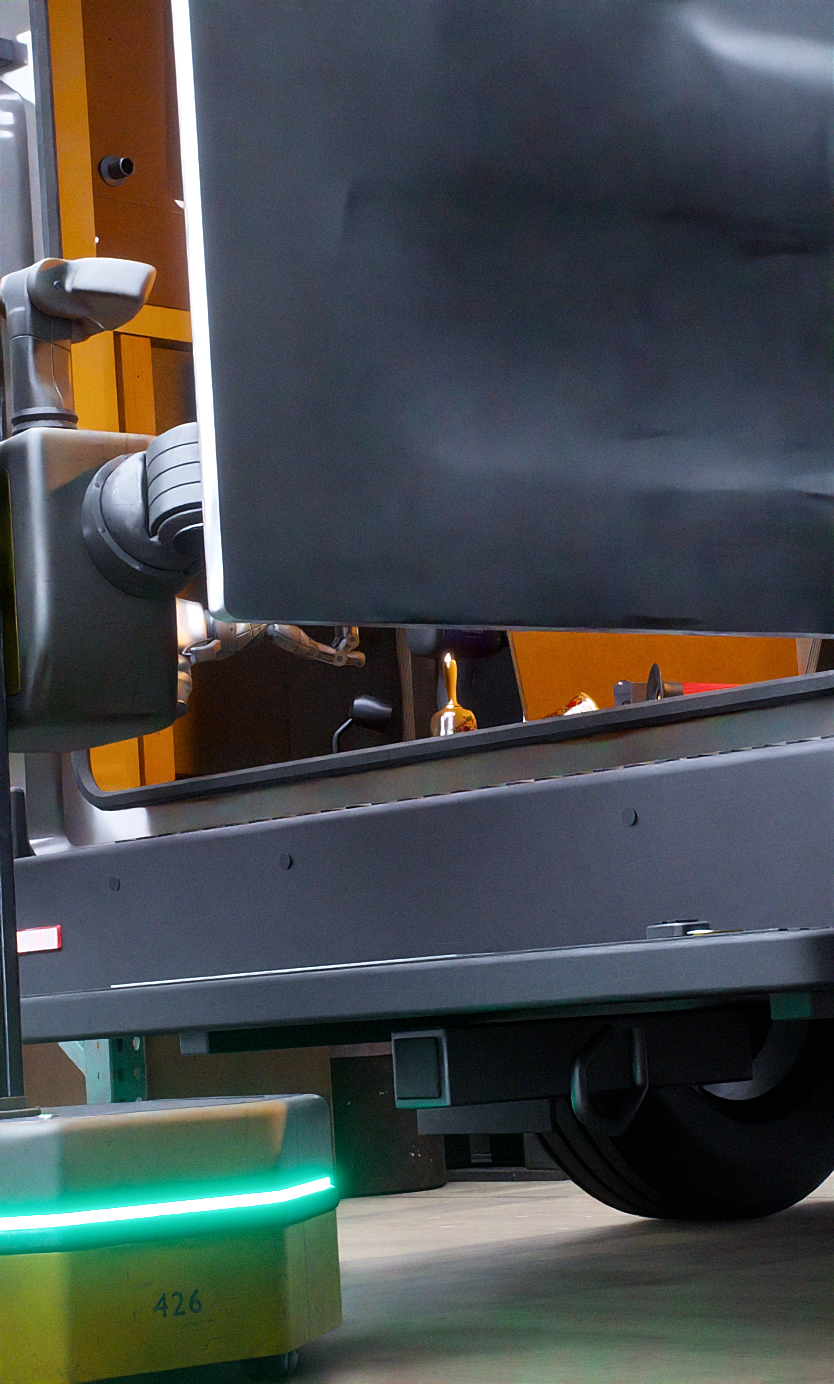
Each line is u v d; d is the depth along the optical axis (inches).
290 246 70.19
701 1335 111.76
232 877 124.30
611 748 116.11
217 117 69.54
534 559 72.87
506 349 73.53
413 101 72.65
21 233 145.64
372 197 71.64
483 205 73.63
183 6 69.67
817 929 94.04
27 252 145.64
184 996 116.13
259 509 68.79
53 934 133.40
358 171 71.52
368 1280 145.34
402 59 72.64
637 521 74.78
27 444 105.85
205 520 68.86
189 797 135.03
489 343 73.27
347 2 71.98
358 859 118.46
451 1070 111.10
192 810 135.47
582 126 75.42
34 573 105.33
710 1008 122.08
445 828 114.77
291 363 69.79
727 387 77.30
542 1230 171.64
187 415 154.50
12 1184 97.95
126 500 105.07
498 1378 102.34
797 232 79.20
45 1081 209.14
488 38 74.14
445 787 123.06
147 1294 98.97
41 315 112.43
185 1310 99.70
